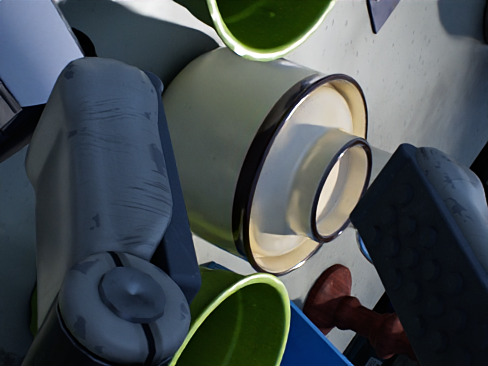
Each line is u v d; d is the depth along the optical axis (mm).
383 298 3634
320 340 611
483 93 988
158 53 504
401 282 123
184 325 79
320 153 479
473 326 109
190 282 85
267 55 383
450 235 116
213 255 636
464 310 111
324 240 502
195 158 482
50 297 85
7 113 363
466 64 911
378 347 779
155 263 88
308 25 405
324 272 807
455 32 855
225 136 473
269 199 478
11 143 368
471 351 109
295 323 617
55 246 88
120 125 98
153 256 89
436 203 120
